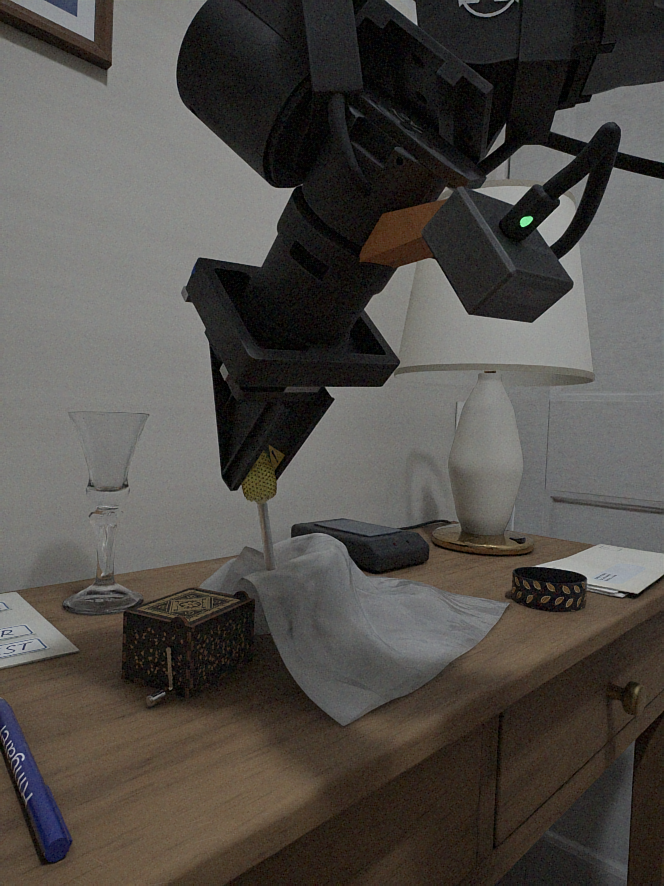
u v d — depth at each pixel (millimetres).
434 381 924
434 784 371
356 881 321
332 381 311
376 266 269
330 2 238
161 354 649
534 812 481
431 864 373
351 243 270
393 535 681
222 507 716
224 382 344
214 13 252
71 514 589
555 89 249
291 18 247
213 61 254
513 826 451
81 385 589
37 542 567
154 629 349
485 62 239
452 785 386
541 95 254
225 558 680
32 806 230
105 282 601
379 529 702
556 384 869
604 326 1005
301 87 246
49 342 566
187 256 665
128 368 623
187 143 658
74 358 583
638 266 972
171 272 652
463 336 701
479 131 263
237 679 365
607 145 184
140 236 625
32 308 553
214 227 688
